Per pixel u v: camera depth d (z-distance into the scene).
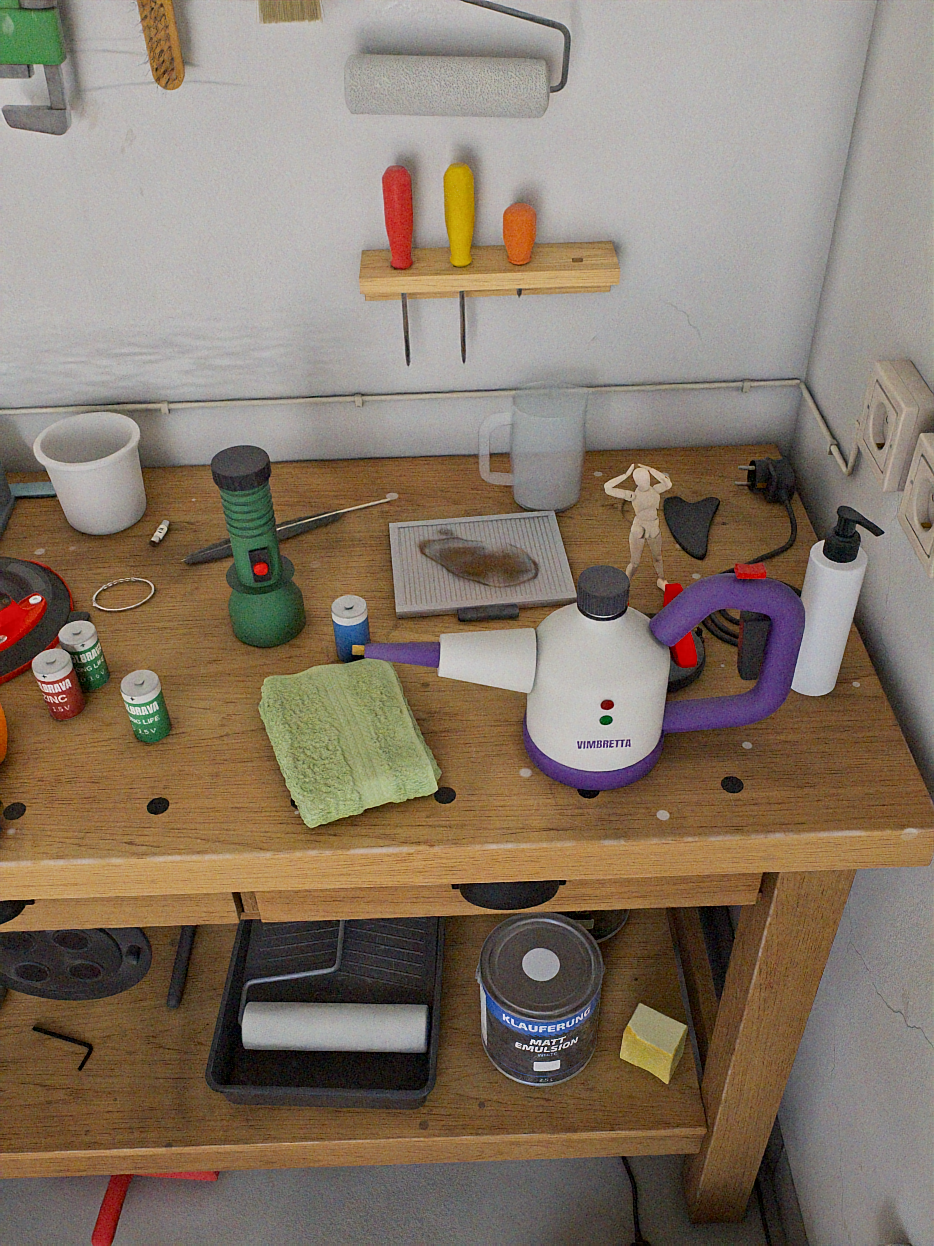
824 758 0.969
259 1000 1.492
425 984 1.494
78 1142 1.381
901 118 0.994
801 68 1.077
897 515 0.954
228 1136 1.381
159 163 1.120
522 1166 1.587
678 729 0.970
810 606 0.968
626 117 1.102
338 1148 1.401
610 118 1.103
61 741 1.010
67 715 1.026
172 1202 1.564
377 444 1.338
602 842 0.910
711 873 0.939
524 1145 1.408
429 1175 1.581
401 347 1.257
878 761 0.965
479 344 1.256
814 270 1.209
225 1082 1.418
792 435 1.343
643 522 1.076
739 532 1.213
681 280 1.213
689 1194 1.516
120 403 1.294
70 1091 1.430
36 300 1.211
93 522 1.221
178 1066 1.451
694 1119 1.381
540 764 0.961
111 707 1.040
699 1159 1.437
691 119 1.105
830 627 0.971
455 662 0.909
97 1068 1.452
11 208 1.146
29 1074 1.449
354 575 1.177
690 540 1.195
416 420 1.318
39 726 1.025
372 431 1.326
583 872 0.934
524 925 1.414
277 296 1.214
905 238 0.995
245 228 1.165
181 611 1.141
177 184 1.134
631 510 1.249
